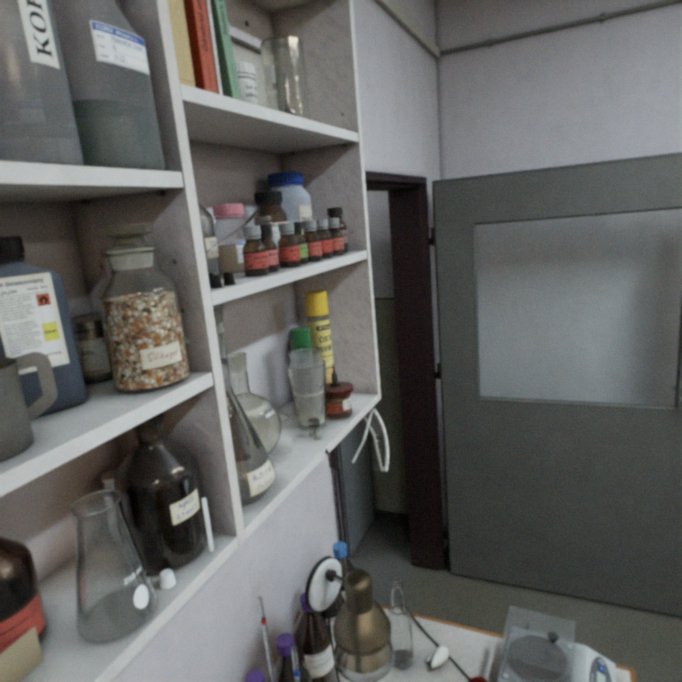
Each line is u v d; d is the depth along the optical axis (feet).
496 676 4.002
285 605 4.154
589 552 7.986
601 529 7.832
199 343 2.230
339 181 3.829
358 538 9.952
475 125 8.253
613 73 7.377
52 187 1.628
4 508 2.097
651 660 7.081
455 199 7.457
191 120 2.455
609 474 7.592
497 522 8.431
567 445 7.714
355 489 9.780
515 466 8.090
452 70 8.197
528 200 7.106
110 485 2.391
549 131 7.861
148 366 1.988
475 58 8.028
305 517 4.441
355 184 3.785
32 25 1.508
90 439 1.681
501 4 7.722
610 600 8.048
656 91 7.233
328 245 3.404
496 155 8.234
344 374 4.208
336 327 4.134
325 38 3.621
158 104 2.021
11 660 1.709
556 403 7.624
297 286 4.187
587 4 7.311
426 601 8.436
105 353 2.205
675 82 7.128
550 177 6.941
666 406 7.136
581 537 7.975
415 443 8.681
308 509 4.489
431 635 4.427
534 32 7.590
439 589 8.672
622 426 7.365
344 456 9.286
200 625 3.208
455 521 8.710
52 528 2.289
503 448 8.091
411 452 8.753
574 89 7.607
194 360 2.265
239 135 2.981
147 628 1.919
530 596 8.357
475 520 8.569
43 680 1.737
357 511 9.887
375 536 10.221
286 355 4.105
